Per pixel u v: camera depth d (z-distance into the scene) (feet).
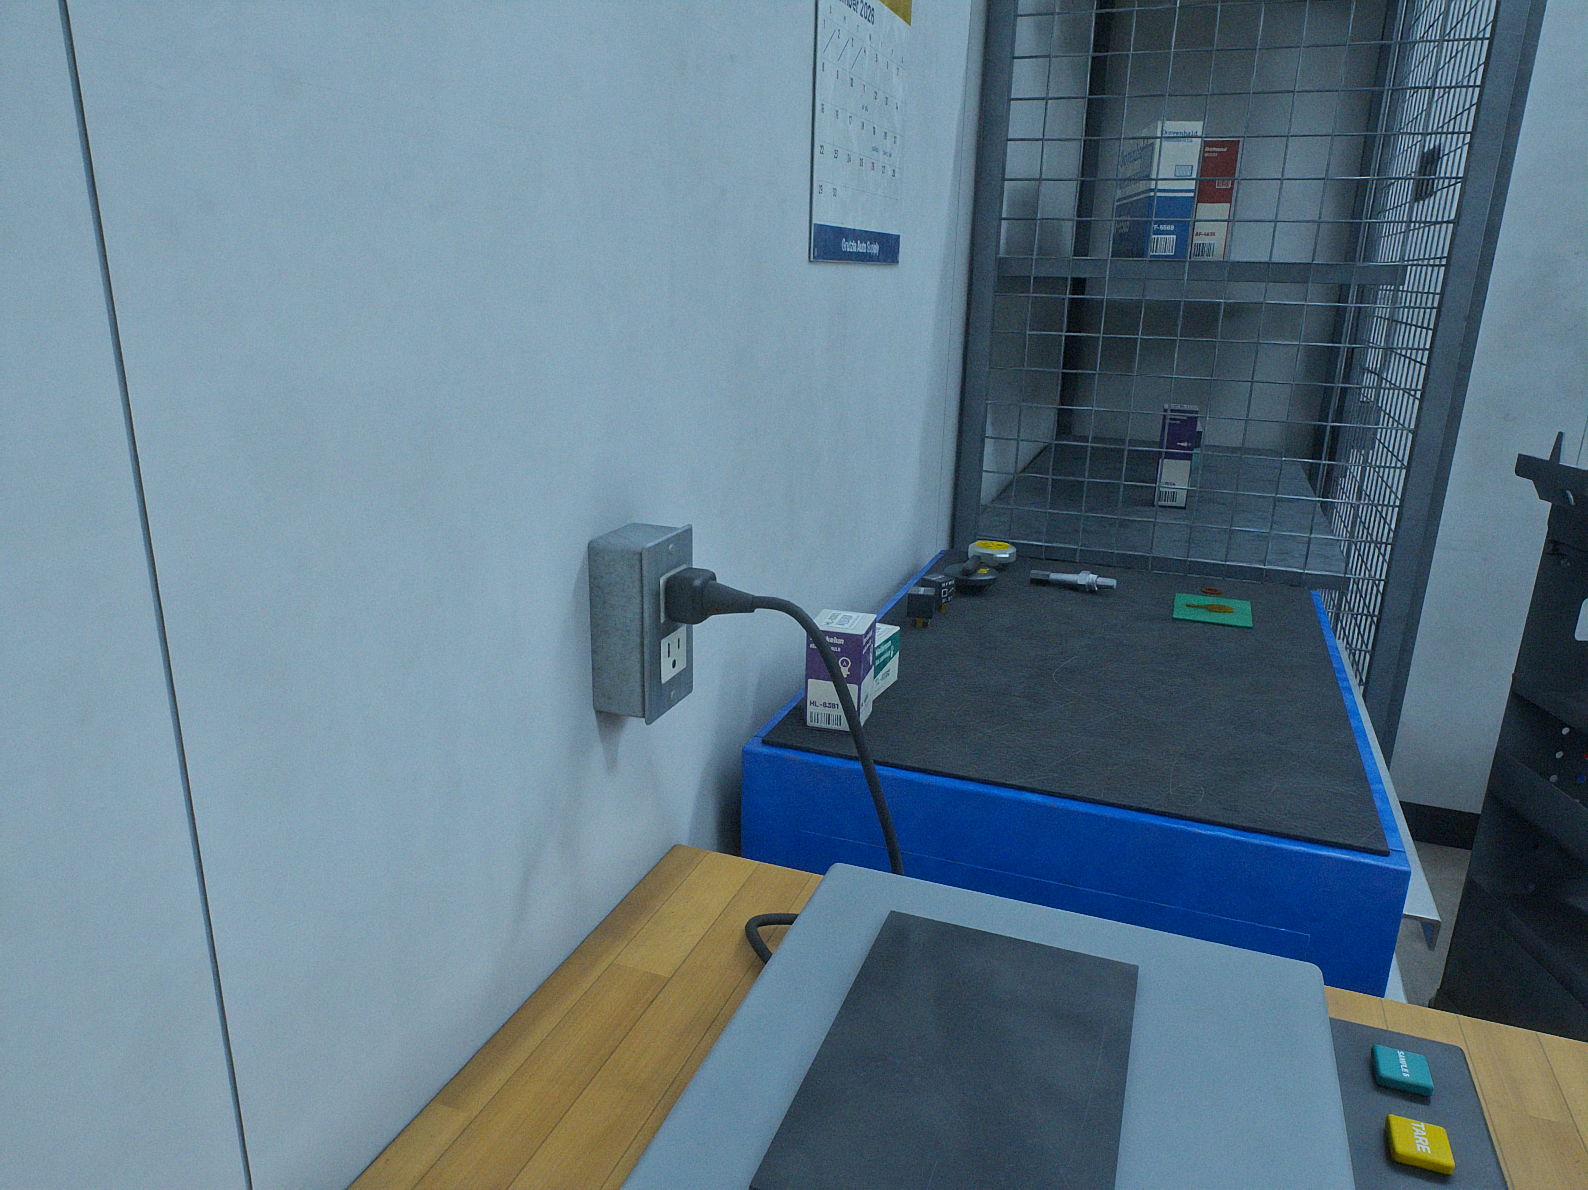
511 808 1.939
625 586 2.068
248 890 1.387
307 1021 1.518
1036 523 5.645
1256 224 8.074
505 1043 1.943
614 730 2.272
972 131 4.684
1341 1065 1.749
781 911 2.362
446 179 1.570
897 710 2.949
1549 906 5.827
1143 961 1.840
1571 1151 1.759
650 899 2.394
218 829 1.330
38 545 1.076
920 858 2.634
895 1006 1.682
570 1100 1.815
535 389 1.846
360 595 1.511
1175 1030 1.673
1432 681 8.499
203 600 1.267
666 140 2.165
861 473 3.748
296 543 1.390
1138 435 8.772
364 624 1.526
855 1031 1.624
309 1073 1.535
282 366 1.333
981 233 4.881
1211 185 6.255
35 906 1.120
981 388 5.067
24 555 1.064
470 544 1.731
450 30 1.539
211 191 1.209
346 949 1.575
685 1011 2.038
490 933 1.926
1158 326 8.499
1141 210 5.551
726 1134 1.451
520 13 1.682
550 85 1.778
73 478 1.101
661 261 2.208
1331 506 7.847
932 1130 1.441
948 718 2.904
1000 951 1.824
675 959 2.190
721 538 2.675
